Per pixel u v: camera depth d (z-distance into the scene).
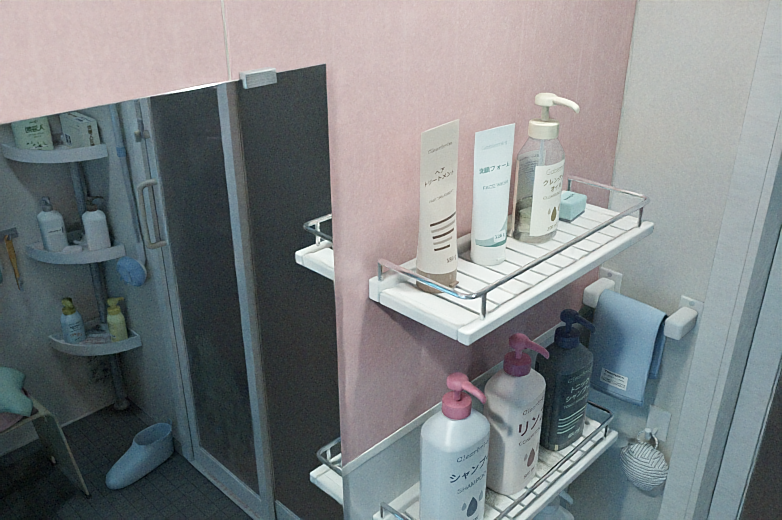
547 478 0.936
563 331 0.985
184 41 0.532
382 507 0.893
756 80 0.881
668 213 1.050
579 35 0.907
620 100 1.036
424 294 0.755
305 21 0.603
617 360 1.102
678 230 1.047
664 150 1.024
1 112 0.458
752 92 0.888
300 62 0.613
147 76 0.520
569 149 0.977
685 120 0.989
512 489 0.947
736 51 0.916
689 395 1.083
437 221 0.726
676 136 1.005
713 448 1.105
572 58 0.912
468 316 0.715
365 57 0.663
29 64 0.461
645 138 1.038
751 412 1.101
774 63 0.861
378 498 0.906
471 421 0.832
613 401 1.227
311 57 0.619
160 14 0.512
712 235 1.014
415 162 0.758
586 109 0.976
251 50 0.575
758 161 0.909
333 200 0.690
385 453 0.886
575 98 0.947
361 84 0.670
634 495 1.259
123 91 0.511
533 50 0.847
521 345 0.882
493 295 0.753
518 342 0.883
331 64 0.637
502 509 0.931
